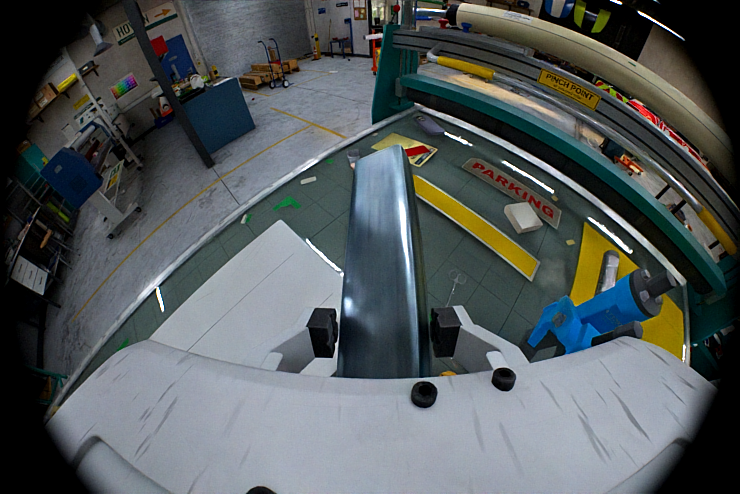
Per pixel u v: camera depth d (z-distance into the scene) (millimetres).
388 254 107
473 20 488
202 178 2239
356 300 103
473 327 77
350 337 95
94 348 346
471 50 531
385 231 115
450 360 375
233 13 3515
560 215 584
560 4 3245
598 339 181
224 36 3842
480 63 546
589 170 485
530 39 420
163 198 2116
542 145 575
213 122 2315
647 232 408
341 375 88
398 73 836
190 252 538
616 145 2205
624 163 2214
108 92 2438
